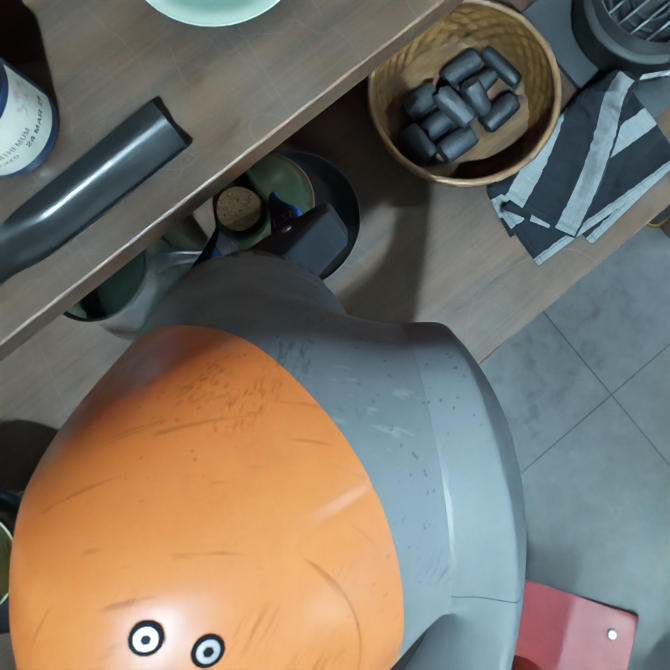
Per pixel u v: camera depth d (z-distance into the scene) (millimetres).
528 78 785
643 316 1609
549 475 1558
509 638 238
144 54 394
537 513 1547
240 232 502
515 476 228
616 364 1593
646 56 729
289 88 391
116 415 199
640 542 1537
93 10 398
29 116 356
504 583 226
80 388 752
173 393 200
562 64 794
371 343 231
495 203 779
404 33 398
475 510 213
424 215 778
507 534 218
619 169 780
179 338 230
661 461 1562
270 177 538
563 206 769
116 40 396
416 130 761
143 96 391
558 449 1566
